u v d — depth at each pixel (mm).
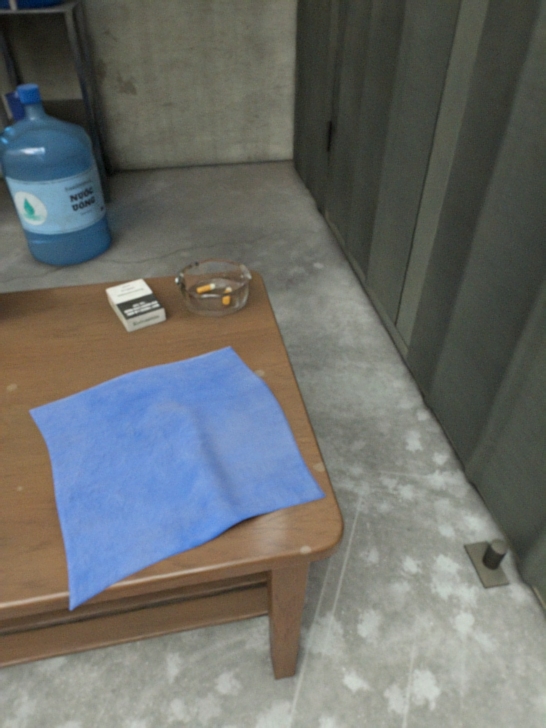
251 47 2015
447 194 976
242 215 1915
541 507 802
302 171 2109
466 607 847
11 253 1704
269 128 2225
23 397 617
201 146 2225
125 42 1932
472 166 882
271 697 750
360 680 767
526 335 770
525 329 771
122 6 1860
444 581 880
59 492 509
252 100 2141
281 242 1763
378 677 770
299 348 1341
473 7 831
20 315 740
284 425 583
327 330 1398
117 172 2221
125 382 635
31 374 647
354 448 1095
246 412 598
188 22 1926
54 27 1865
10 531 485
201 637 812
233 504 499
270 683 764
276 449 558
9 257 1685
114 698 749
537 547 804
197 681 766
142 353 678
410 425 1143
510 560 908
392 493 1011
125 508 503
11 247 1734
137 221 1878
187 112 2127
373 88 1273
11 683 763
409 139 1109
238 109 2154
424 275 1117
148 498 511
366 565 901
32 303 762
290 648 694
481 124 842
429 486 1023
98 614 719
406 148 1128
